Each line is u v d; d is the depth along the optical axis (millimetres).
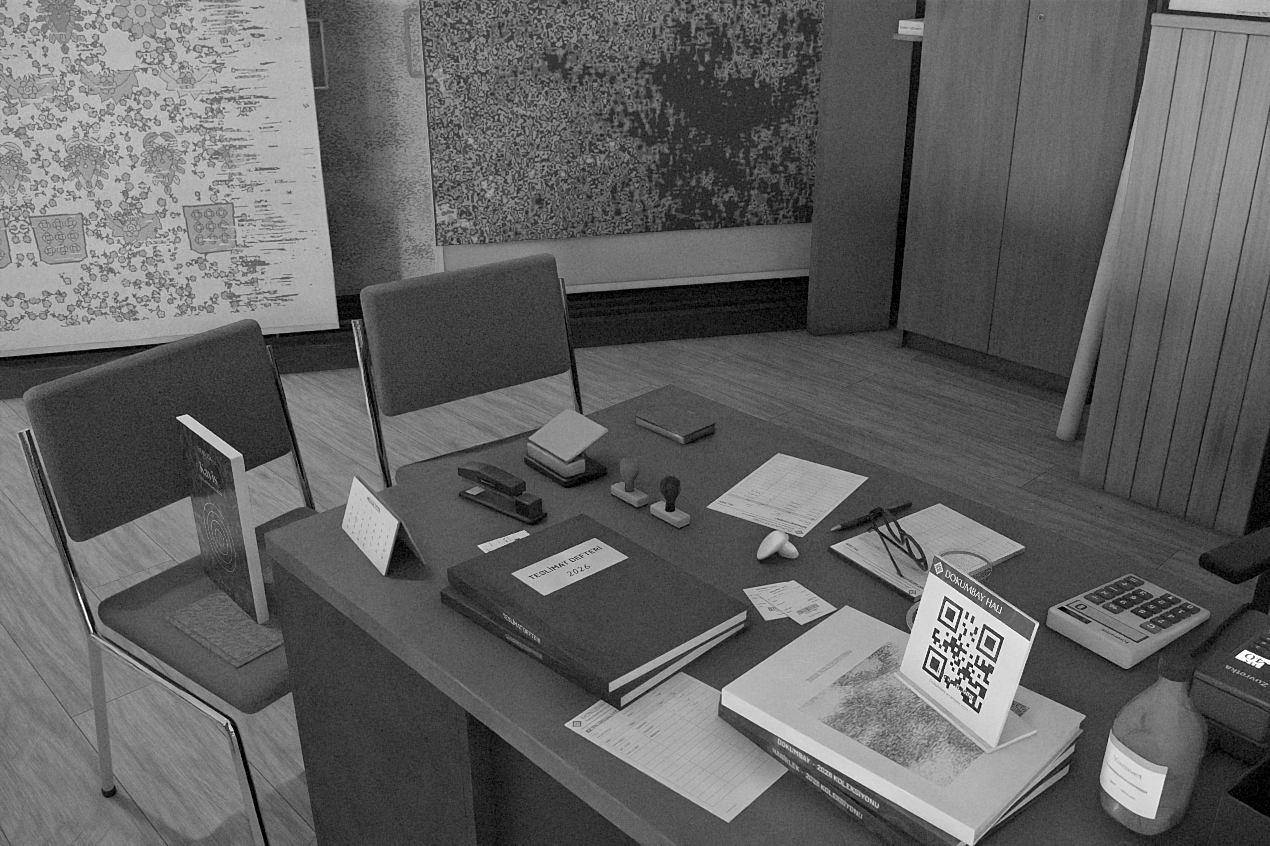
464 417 3737
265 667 1733
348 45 4110
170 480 1977
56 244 3767
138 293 3898
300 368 4095
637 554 1404
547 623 1268
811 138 4469
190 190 3806
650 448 1765
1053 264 3753
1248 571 1636
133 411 1917
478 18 3997
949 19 3768
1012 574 1427
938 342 4234
